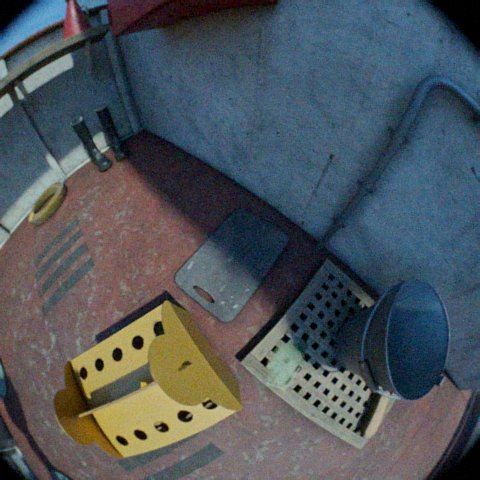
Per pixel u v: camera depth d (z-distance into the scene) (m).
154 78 0.646
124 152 0.941
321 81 0.272
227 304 0.525
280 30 0.215
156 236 0.674
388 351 0.368
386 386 0.198
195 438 0.329
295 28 0.192
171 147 1.002
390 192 0.328
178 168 0.885
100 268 0.601
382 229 0.406
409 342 0.308
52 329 0.453
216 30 0.291
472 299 0.187
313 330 0.469
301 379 0.397
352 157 0.358
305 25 0.173
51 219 0.739
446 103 0.093
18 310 0.456
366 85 0.207
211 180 0.830
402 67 0.119
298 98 0.348
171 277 0.593
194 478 0.234
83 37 0.246
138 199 0.777
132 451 0.178
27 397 0.245
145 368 0.281
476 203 0.132
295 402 0.362
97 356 0.289
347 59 0.189
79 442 0.104
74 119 0.683
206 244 0.626
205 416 0.247
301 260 0.627
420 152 0.208
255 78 0.377
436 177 0.204
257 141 0.562
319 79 0.271
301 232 0.686
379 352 0.230
